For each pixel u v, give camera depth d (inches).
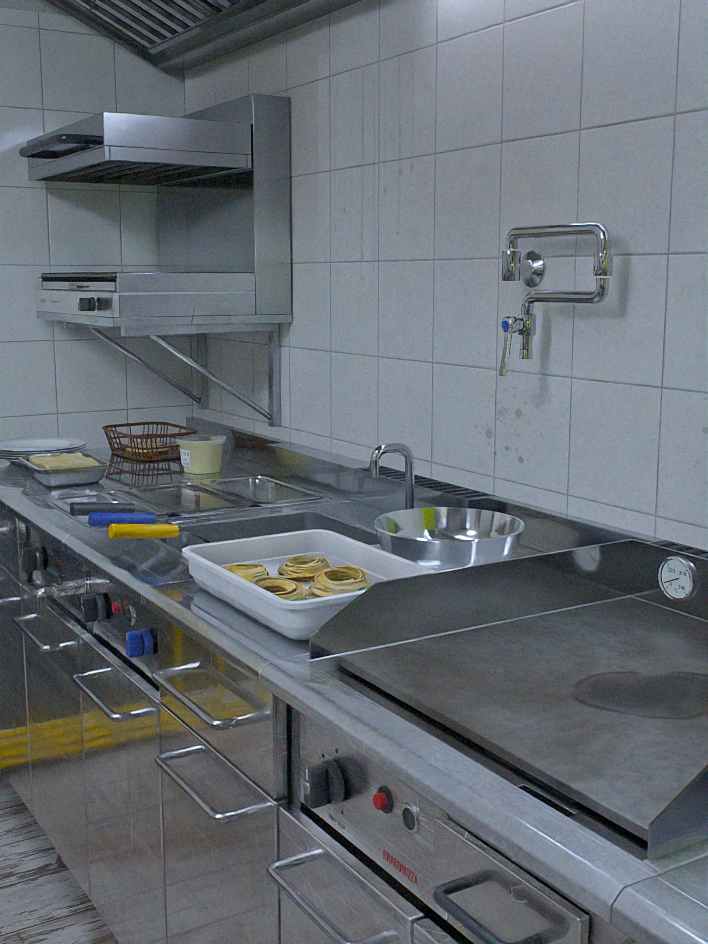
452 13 80.27
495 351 79.61
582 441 72.75
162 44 112.84
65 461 101.00
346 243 95.59
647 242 66.38
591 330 71.10
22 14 111.48
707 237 62.54
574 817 39.62
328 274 98.67
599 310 70.33
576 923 36.93
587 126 69.75
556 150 72.34
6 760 105.79
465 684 50.85
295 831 53.59
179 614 62.22
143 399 124.23
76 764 85.26
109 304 96.21
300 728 54.22
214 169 106.20
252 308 102.55
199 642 59.64
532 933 39.02
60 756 89.02
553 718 46.92
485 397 81.08
